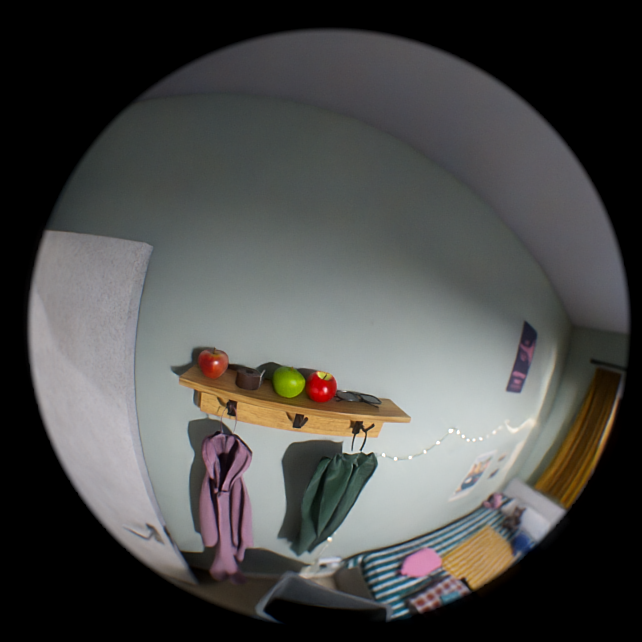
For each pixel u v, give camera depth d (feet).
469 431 2.540
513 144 0.928
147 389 1.412
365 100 1.204
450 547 2.333
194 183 1.289
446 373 2.180
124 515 0.891
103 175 0.889
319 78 0.980
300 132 1.429
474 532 2.633
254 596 1.504
